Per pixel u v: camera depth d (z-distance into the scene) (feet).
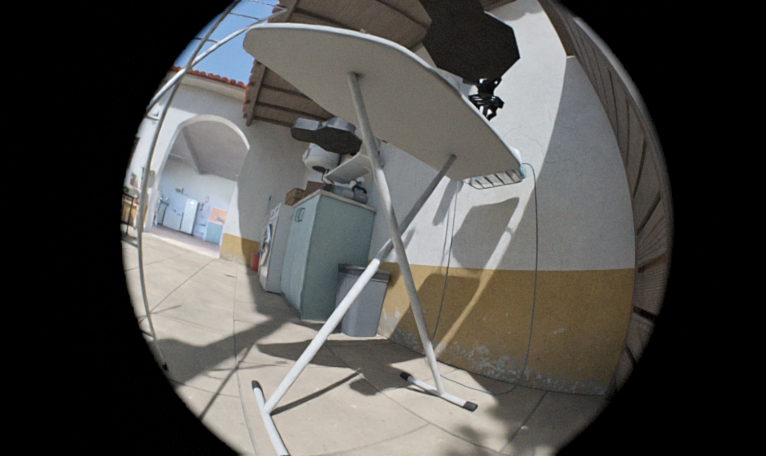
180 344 1.222
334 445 0.929
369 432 1.191
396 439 1.134
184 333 1.484
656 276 0.650
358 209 5.362
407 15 5.237
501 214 3.096
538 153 2.755
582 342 1.666
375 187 6.018
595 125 1.974
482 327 2.844
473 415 1.504
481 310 2.945
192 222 21.020
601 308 1.615
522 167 2.680
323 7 4.536
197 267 5.387
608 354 1.296
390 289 4.561
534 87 2.873
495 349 2.569
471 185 3.305
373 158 1.553
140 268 0.599
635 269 1.299
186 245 9.715
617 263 1.584
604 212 1.845
